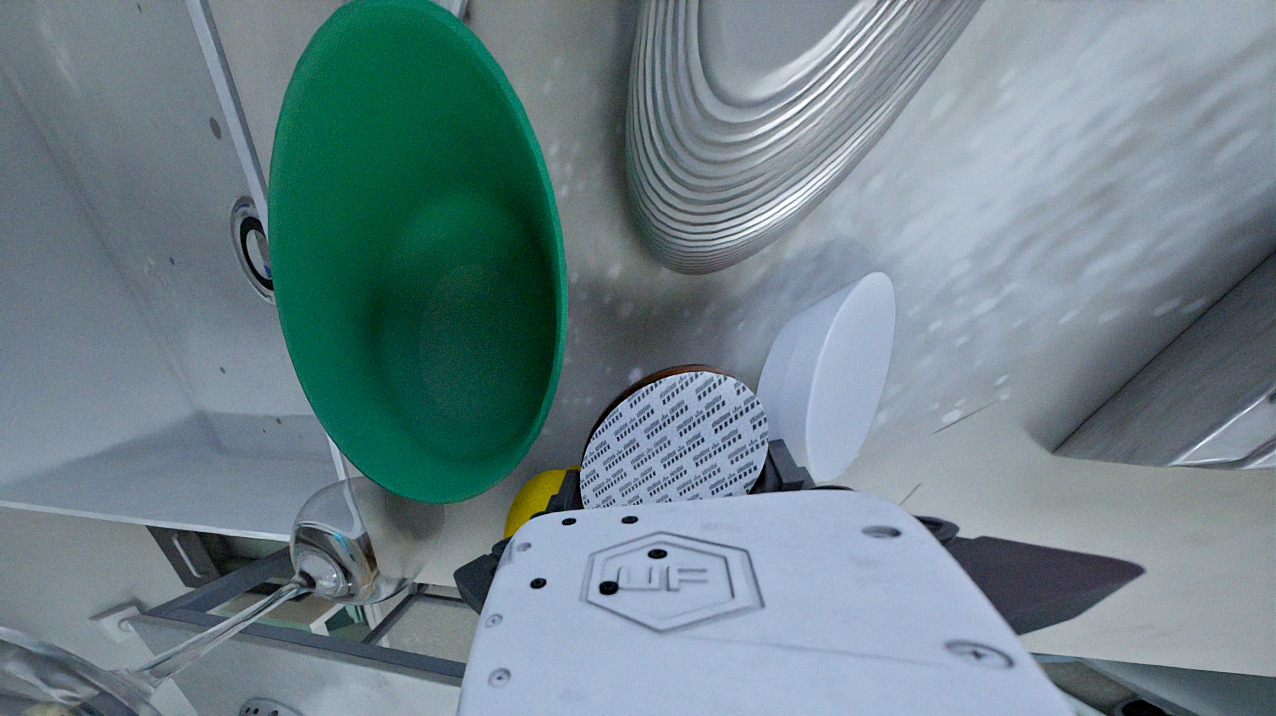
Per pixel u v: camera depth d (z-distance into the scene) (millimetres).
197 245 567
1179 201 161
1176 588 208
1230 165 158
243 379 649
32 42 529
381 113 149
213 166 516
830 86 119
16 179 548
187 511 468
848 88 119
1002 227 166
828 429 161
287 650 448
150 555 1210
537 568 108
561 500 160
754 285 184
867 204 169
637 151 139
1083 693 1023
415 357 236
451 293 216
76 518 1064
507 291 207
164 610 537
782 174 129
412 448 234
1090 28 151
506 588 106
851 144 128
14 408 545
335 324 196
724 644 72
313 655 438
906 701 60
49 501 506
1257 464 161
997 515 205
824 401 153
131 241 597
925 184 165
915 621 69
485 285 209
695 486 149
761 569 85
